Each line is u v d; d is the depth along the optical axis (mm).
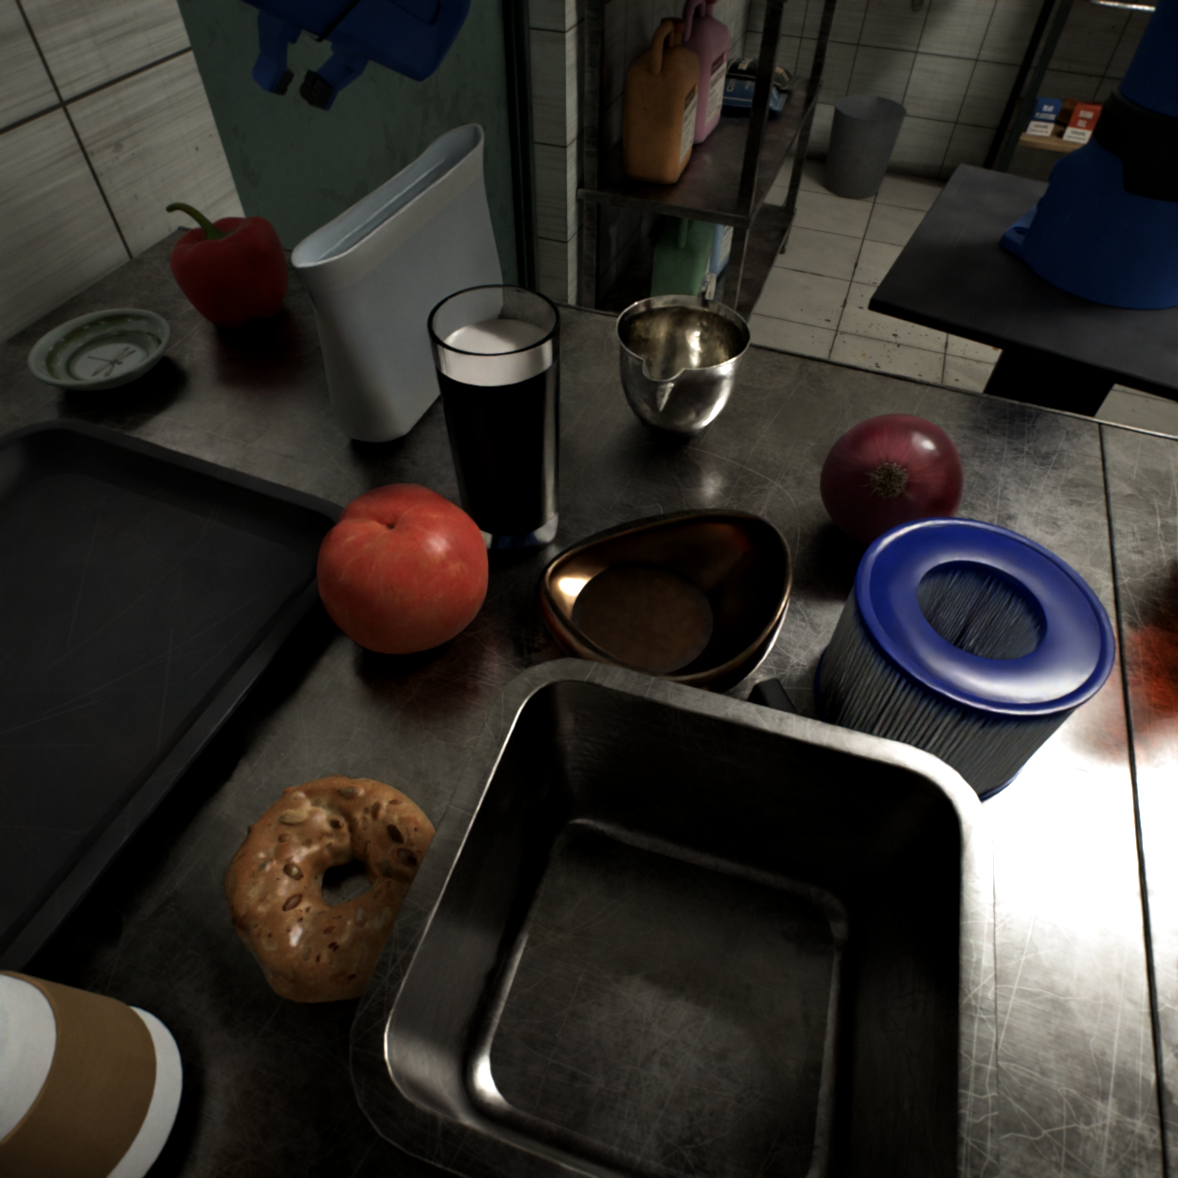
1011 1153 269
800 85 2098
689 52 1570
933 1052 217
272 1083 280
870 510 413
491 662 401
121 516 462
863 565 341
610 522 468
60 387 518
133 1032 249
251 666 374
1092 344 616
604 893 323
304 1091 278
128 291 636
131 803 328
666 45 1541
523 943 310
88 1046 222
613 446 513
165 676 389
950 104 2713
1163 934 317
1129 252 630
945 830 253
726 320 503
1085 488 494
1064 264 665
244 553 444
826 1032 291
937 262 699
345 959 284
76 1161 220
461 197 508
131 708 377
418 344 497
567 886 325
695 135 1779
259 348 583
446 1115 197
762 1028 291
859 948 301
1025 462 510
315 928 291
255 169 934
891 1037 247
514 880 301
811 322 2230
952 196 791
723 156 1768
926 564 343
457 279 525
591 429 525
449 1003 252
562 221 1659
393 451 508
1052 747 373
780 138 1846
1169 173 583
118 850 316
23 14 545
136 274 654
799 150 2250
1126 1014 298
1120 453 517
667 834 334
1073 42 2474
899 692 317
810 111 2167
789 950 310
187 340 590
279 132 954
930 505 405
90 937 311
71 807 343
